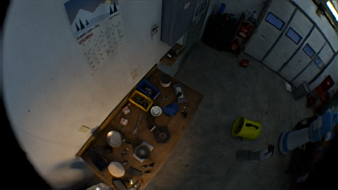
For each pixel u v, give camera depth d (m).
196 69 2.486
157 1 0.738
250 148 1.409
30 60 0.166
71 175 0.386
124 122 0.848
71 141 0.449
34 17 0.137
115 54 0.638
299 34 1.647
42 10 0.160
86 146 0.598
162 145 0.787
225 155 1.370
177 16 0.844
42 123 0.227
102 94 0.669
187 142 1.525
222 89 2.223
